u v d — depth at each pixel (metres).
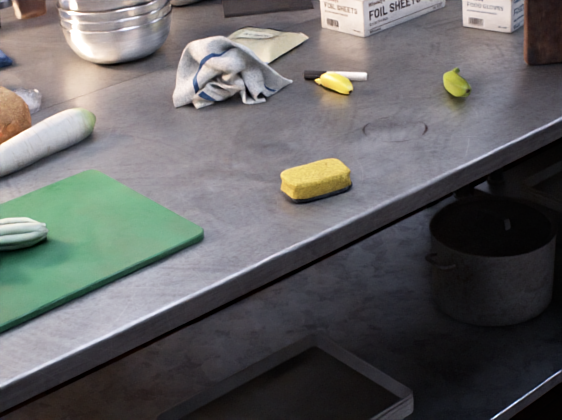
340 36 2.404
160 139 1.950
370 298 2.602
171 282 1.485
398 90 2.072
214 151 1.880
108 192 1.736
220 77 2.086
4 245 1.564
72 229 1.628
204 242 1.582
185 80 2.105
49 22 2.723
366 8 2.354
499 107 1.955
